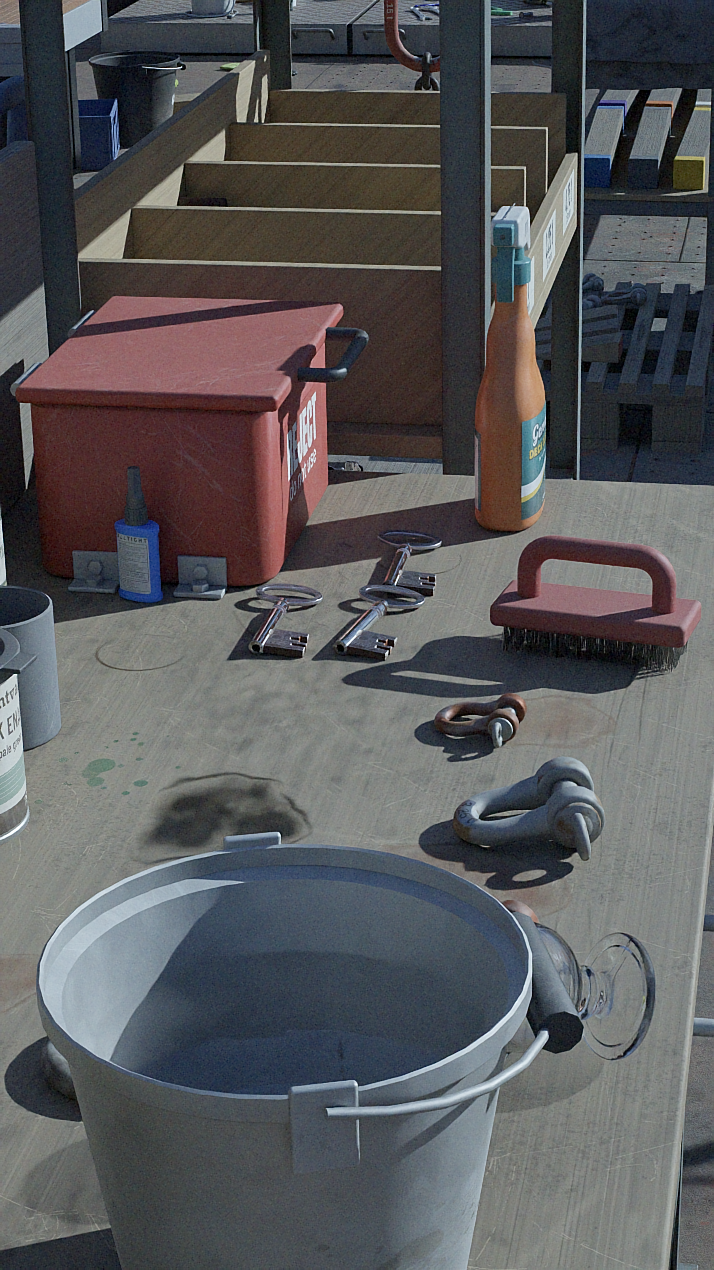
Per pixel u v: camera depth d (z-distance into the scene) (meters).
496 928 1.106
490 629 1.870
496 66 9.199
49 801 1.612
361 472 2.218
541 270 2.695
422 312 2.235
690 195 5.954
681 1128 1.275
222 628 1.882
